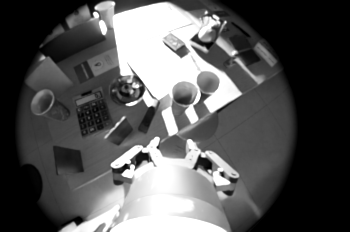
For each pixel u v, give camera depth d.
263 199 1.039
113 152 0.390
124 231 0.050
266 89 1.359
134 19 0.549
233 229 0.969
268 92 1.349
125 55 0.488
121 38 0.515
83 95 0.413
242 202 1.034
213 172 0.147
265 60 0.519
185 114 0.430
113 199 1.019
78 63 0.476
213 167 0.147
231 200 1.039
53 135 0.397
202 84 0.402
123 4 1.702
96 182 1.049
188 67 0.482
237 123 1.230
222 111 1.258
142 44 0.508
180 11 0.583
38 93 0.321
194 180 0.078
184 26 0.549
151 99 0.441
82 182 0.363
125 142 0.399
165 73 0.461
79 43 0.460
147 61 0.474
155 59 0.477
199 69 0.468
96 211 0.986
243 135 1.199
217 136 1.188
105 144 0.396
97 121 0.395
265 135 1.207
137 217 0.055
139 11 0.573
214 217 0.055
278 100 1.329
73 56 0.485
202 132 0.727
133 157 0.156
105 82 0.454
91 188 1.034
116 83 0.440
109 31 0.527
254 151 1.160
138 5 1.694
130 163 0.142
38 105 0.332
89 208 0.989
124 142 0.399
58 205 0.978
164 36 0.510
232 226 0.977
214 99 0.449
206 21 0.473
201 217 0.052
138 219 0.053
